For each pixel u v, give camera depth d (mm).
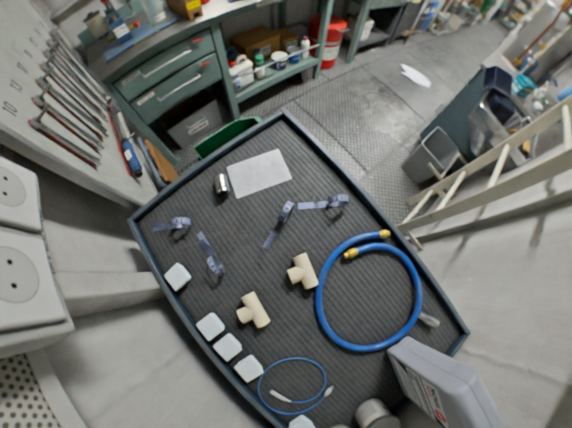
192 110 1615
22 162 207
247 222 409
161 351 305
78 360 149
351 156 1497
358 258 390
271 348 342
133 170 479
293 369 330
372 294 370
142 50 639
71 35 624
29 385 69
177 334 390
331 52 1567
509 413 120
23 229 109
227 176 436
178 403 234
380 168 1473
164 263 383
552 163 240
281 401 309
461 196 1024
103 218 408
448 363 202
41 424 55
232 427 273
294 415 299
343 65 1806
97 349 188
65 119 248
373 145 1529
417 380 228
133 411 159
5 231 88
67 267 226
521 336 203
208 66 975
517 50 781
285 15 1389
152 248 392
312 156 450
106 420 120
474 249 567
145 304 366
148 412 177
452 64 1989
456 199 1061
